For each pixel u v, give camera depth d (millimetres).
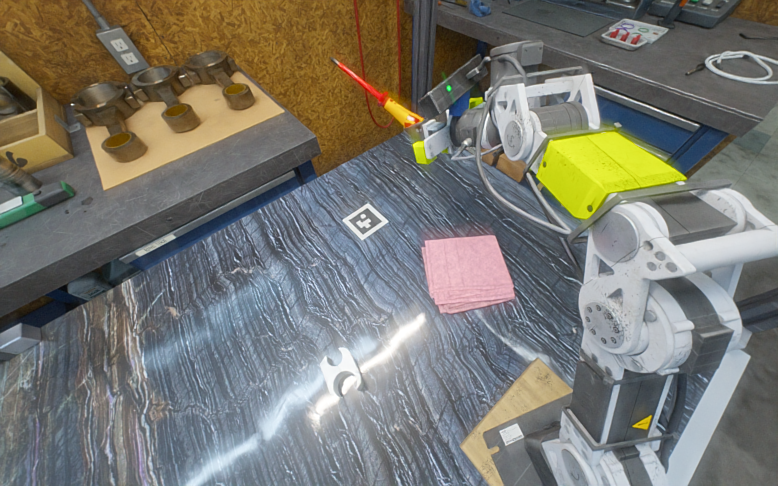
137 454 432
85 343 535
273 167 735
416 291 569
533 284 567
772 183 1765
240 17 1066
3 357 513
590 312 224
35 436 451
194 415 459
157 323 552
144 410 466
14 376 506
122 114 819
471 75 362
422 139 430
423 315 539
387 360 495
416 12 638
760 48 940
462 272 562
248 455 426
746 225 174
